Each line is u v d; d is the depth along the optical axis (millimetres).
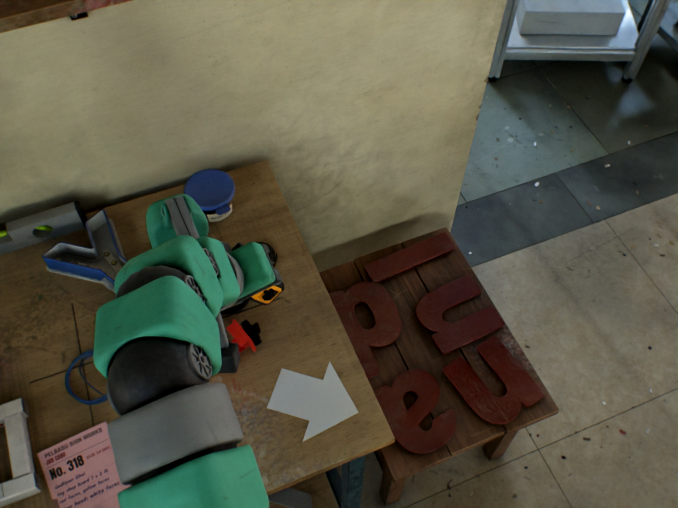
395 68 1302
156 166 1257
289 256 1204
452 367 1488
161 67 1092
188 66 1111
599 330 2004
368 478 1761
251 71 1170
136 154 1216
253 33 1111
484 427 1427
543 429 1838
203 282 593
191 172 1305
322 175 1470
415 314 1573
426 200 1715
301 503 1526
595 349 1970
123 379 496
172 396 483
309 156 1404
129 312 529
